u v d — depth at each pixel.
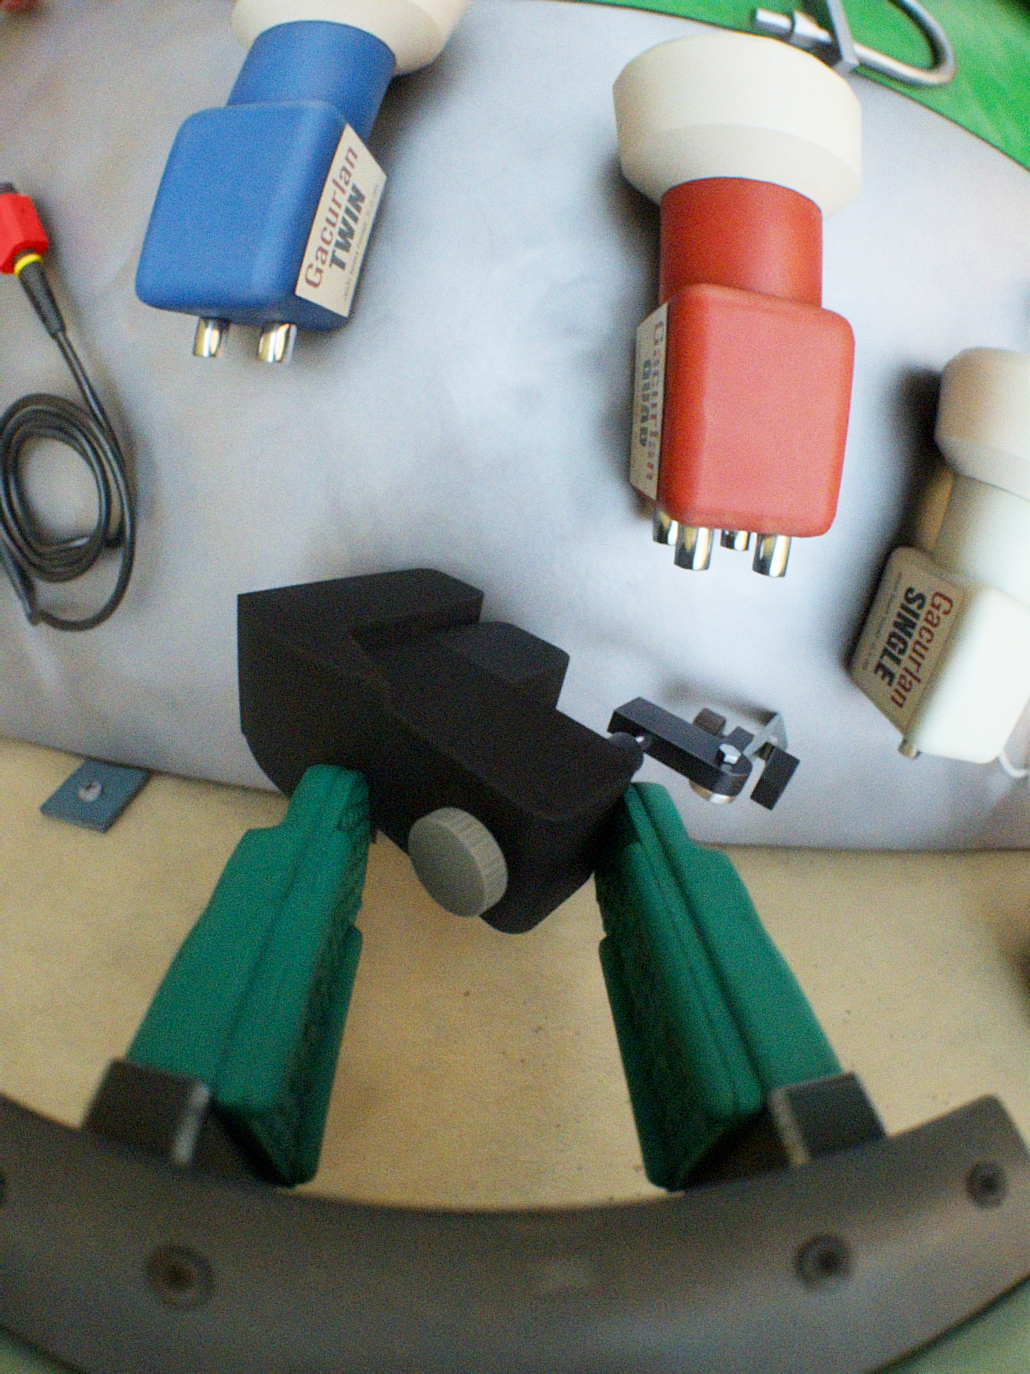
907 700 0.138
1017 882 0.208
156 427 0.144
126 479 0.135
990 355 0.090
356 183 0.090
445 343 0.135
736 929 0.068
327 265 0.099
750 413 0.094
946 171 0.085
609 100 0.093
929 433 0.135
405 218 0.115
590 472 0.152
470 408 0.144
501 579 0.169
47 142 0.079
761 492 0.102
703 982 0.060
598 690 0.186
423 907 0.182
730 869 0.080
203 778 0.214
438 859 0.089
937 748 0.131
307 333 0.132
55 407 0.121
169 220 0.073
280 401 0.142
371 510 0.159
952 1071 0.123
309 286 0.096
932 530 0.150
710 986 0.059
